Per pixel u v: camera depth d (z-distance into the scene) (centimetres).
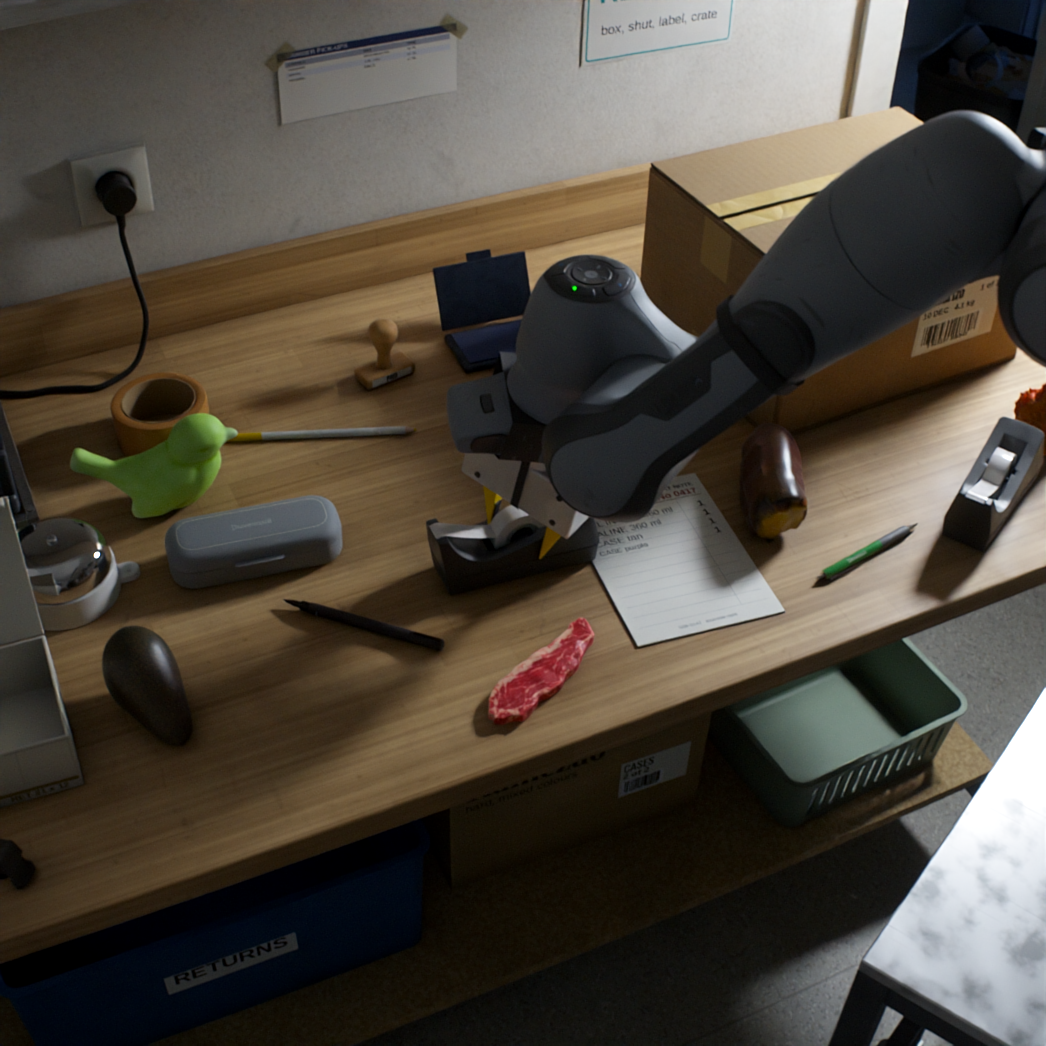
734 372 97.9
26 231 152.0
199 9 144.8
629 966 205.3
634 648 131.6
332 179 165.0
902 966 113.0
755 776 198.0
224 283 165.2
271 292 168.8
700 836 196.0
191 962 162.1
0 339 156.6
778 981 203.7
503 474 127.9
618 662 130.3
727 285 151.6
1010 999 110.7
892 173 89.1
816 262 94.1
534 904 187.4
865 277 92.4
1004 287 82.6
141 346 159.9
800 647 132.2
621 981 203.4
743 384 98.2
